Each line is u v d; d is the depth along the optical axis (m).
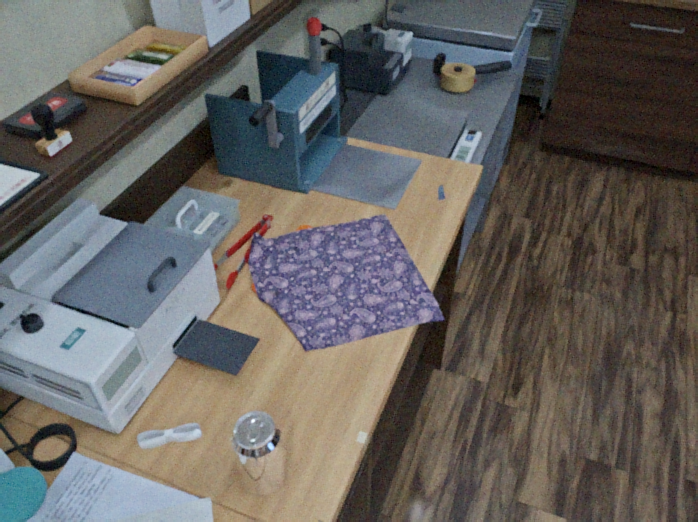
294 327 1.052
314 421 0.929
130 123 0.890
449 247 1.231
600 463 1.789
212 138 1.345
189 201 1.200
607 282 2.334
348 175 1.390
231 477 0.864
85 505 0.836
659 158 2.734
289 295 1.115
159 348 0.946
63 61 0.995
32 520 0.821
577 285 2.323
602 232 2.549
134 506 0.834
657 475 1.760
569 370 2.034
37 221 1.031
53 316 0.897
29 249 0.961
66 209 1.035
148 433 0.898
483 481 1.751
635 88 2.576
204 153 1.428
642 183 2.798
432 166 1.425
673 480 1.748
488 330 2.164
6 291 0.935
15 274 0.930
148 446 0.895
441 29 2.149
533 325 2.179
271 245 1.224
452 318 2.207
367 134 1.713
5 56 0.894
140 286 0.929
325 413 0.939
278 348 1.033
